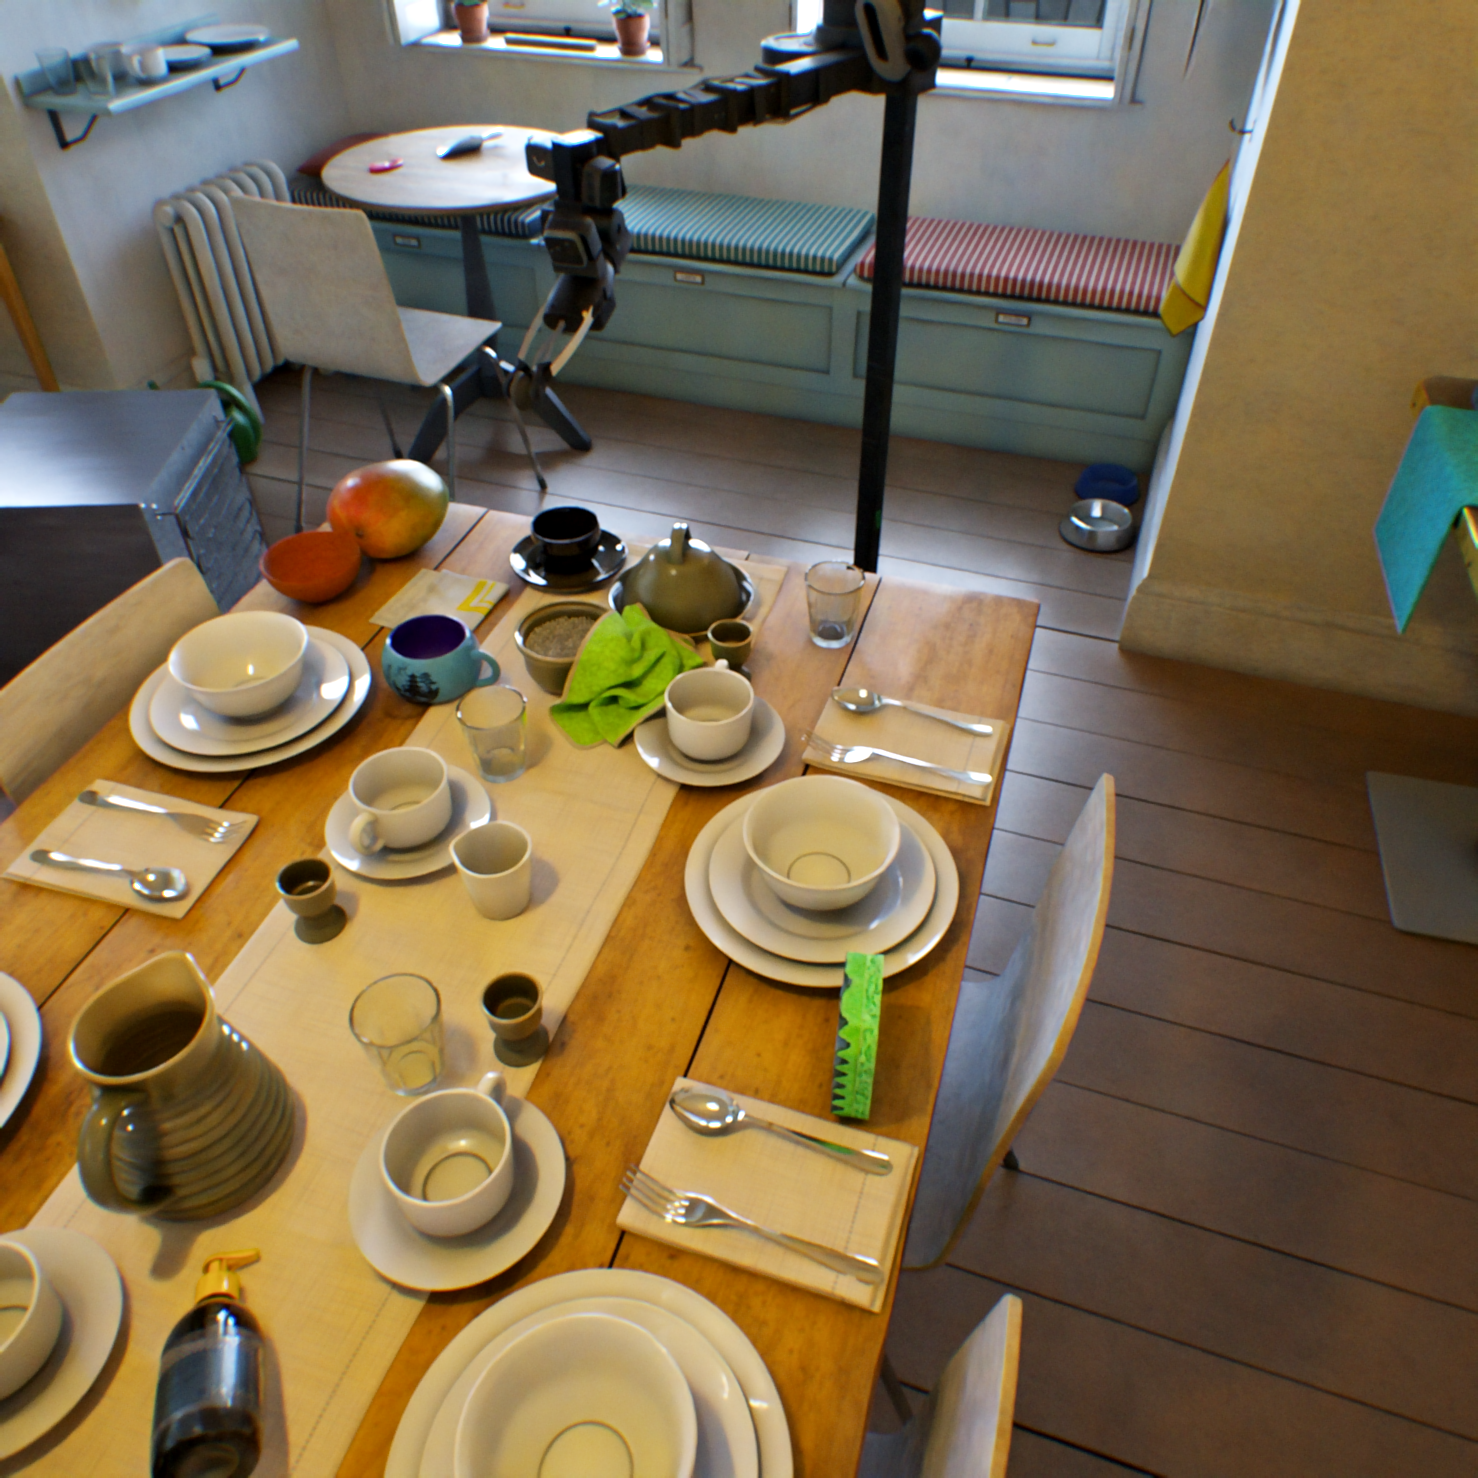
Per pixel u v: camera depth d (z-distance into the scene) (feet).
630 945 3.535
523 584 4.959
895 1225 2.876
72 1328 2.690
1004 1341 2.451
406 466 4.980
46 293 10.097
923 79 5.607
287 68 11.598
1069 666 8.524
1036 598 9.159
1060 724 8.050
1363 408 7.134
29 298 10.199
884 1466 3.336
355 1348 2.679
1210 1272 5.273
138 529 6.503
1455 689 7.994
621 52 11.215
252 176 10.747
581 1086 3.180
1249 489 7.678
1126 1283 5.238
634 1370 2.477
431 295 11.930
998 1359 2.465
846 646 4.629
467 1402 2.335
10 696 4.054
